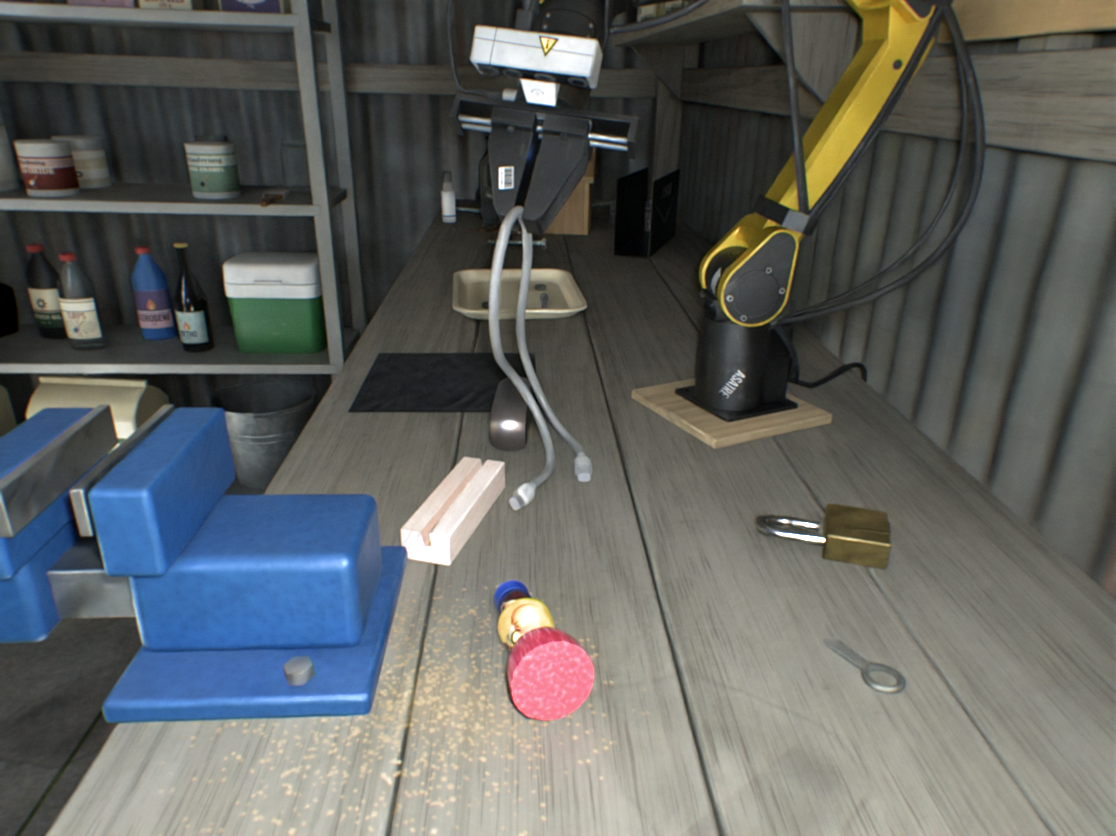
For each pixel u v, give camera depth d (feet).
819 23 3.110
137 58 6.935
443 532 1.815
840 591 1.768
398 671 1.509
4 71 6.942
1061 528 2.186
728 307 2.424
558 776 1.290
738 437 2.457
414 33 7.074
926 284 2.915
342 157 7.167
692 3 2.077
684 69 6.498
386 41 7.088
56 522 1.461
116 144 7.306
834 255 3.695
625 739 1.363
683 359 3.213
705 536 1.969
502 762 1.314
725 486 2.213
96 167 6.876
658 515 2.060
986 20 2.167
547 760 1.319
